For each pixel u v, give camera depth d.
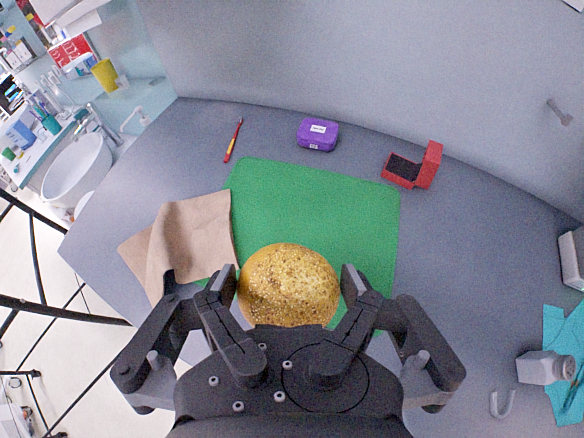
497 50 0.211
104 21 0.370
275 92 0.481
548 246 0.319
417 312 0.096
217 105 0.548
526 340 0.247
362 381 0.064
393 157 0.408
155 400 0.058
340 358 0.066
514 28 0.169
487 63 0.237
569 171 0.275
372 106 0.420
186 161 0.455
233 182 0.417
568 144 0.241
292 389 0.062
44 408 0.685
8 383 0.631
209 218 0.381
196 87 0.540
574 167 0.261
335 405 0.056
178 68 0.491
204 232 0.355
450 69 0.281
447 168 0.419
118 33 0.407
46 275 1.129
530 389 0.205
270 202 0.392
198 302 0.105
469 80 0.278
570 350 0.213
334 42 0.329
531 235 0.335
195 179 0.430
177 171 0.444
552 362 0.169
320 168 0.425
